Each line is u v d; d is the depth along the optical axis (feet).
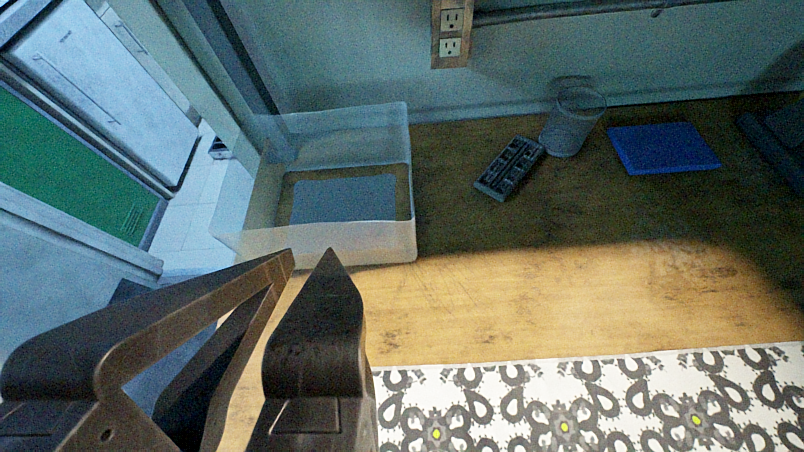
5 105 3.429
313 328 0.203
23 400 0.184
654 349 1.306
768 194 1.647
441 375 1.306
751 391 1.206
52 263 3.371
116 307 0.239
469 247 1.603
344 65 1.736
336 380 0.179
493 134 2.003
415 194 1.799
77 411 0.178
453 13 1.377
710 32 1.669
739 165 1.754
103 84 4.438
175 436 0.272
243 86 1.632
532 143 1.878
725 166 1.757
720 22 1.624
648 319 1.368
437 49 1.526
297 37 1.587
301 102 1.943
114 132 4.552
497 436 1.186
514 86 1.914
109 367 0.188
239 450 1.219
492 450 1.165
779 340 1.292
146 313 0.231
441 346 1.367
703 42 1.718
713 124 1.924
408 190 1.817
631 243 1.556
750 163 1.756
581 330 1.363
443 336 1.388
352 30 1.569
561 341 1.345
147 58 5.347
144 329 0.210
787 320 1.329
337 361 0.181
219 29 1.373
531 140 1.891
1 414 0.177
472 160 1.902
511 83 1.894
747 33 1.684
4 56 3.446
